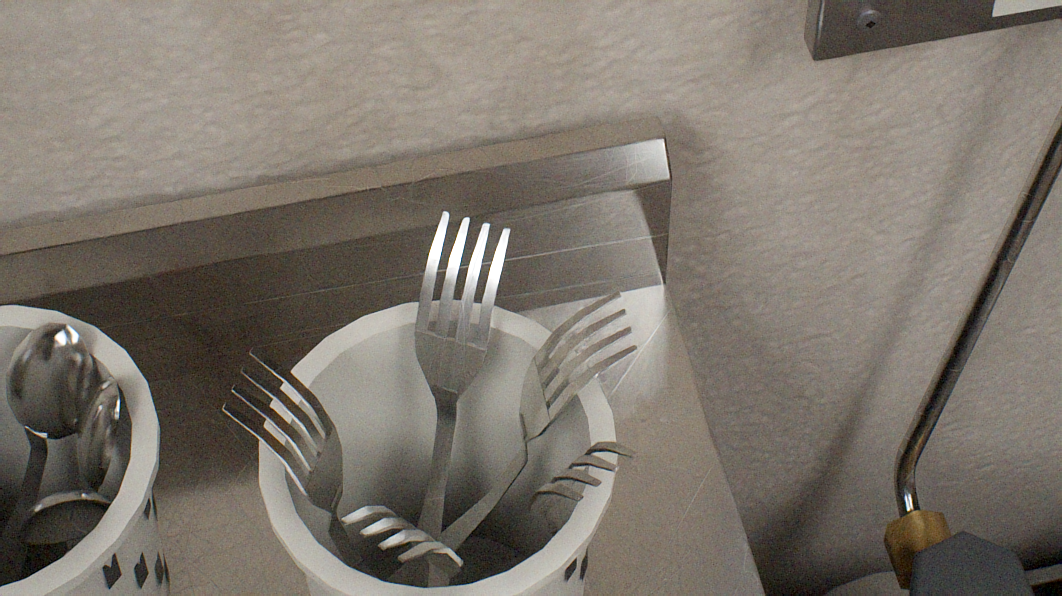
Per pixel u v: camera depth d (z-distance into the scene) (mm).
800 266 965
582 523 648
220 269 796
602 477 658
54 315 696
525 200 812
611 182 817
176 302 805
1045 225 988
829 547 1175
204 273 796
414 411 731
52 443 741
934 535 1022
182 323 815
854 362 1038
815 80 869
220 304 812
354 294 827
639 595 779
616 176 817
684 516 801
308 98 804
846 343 1023
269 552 789
